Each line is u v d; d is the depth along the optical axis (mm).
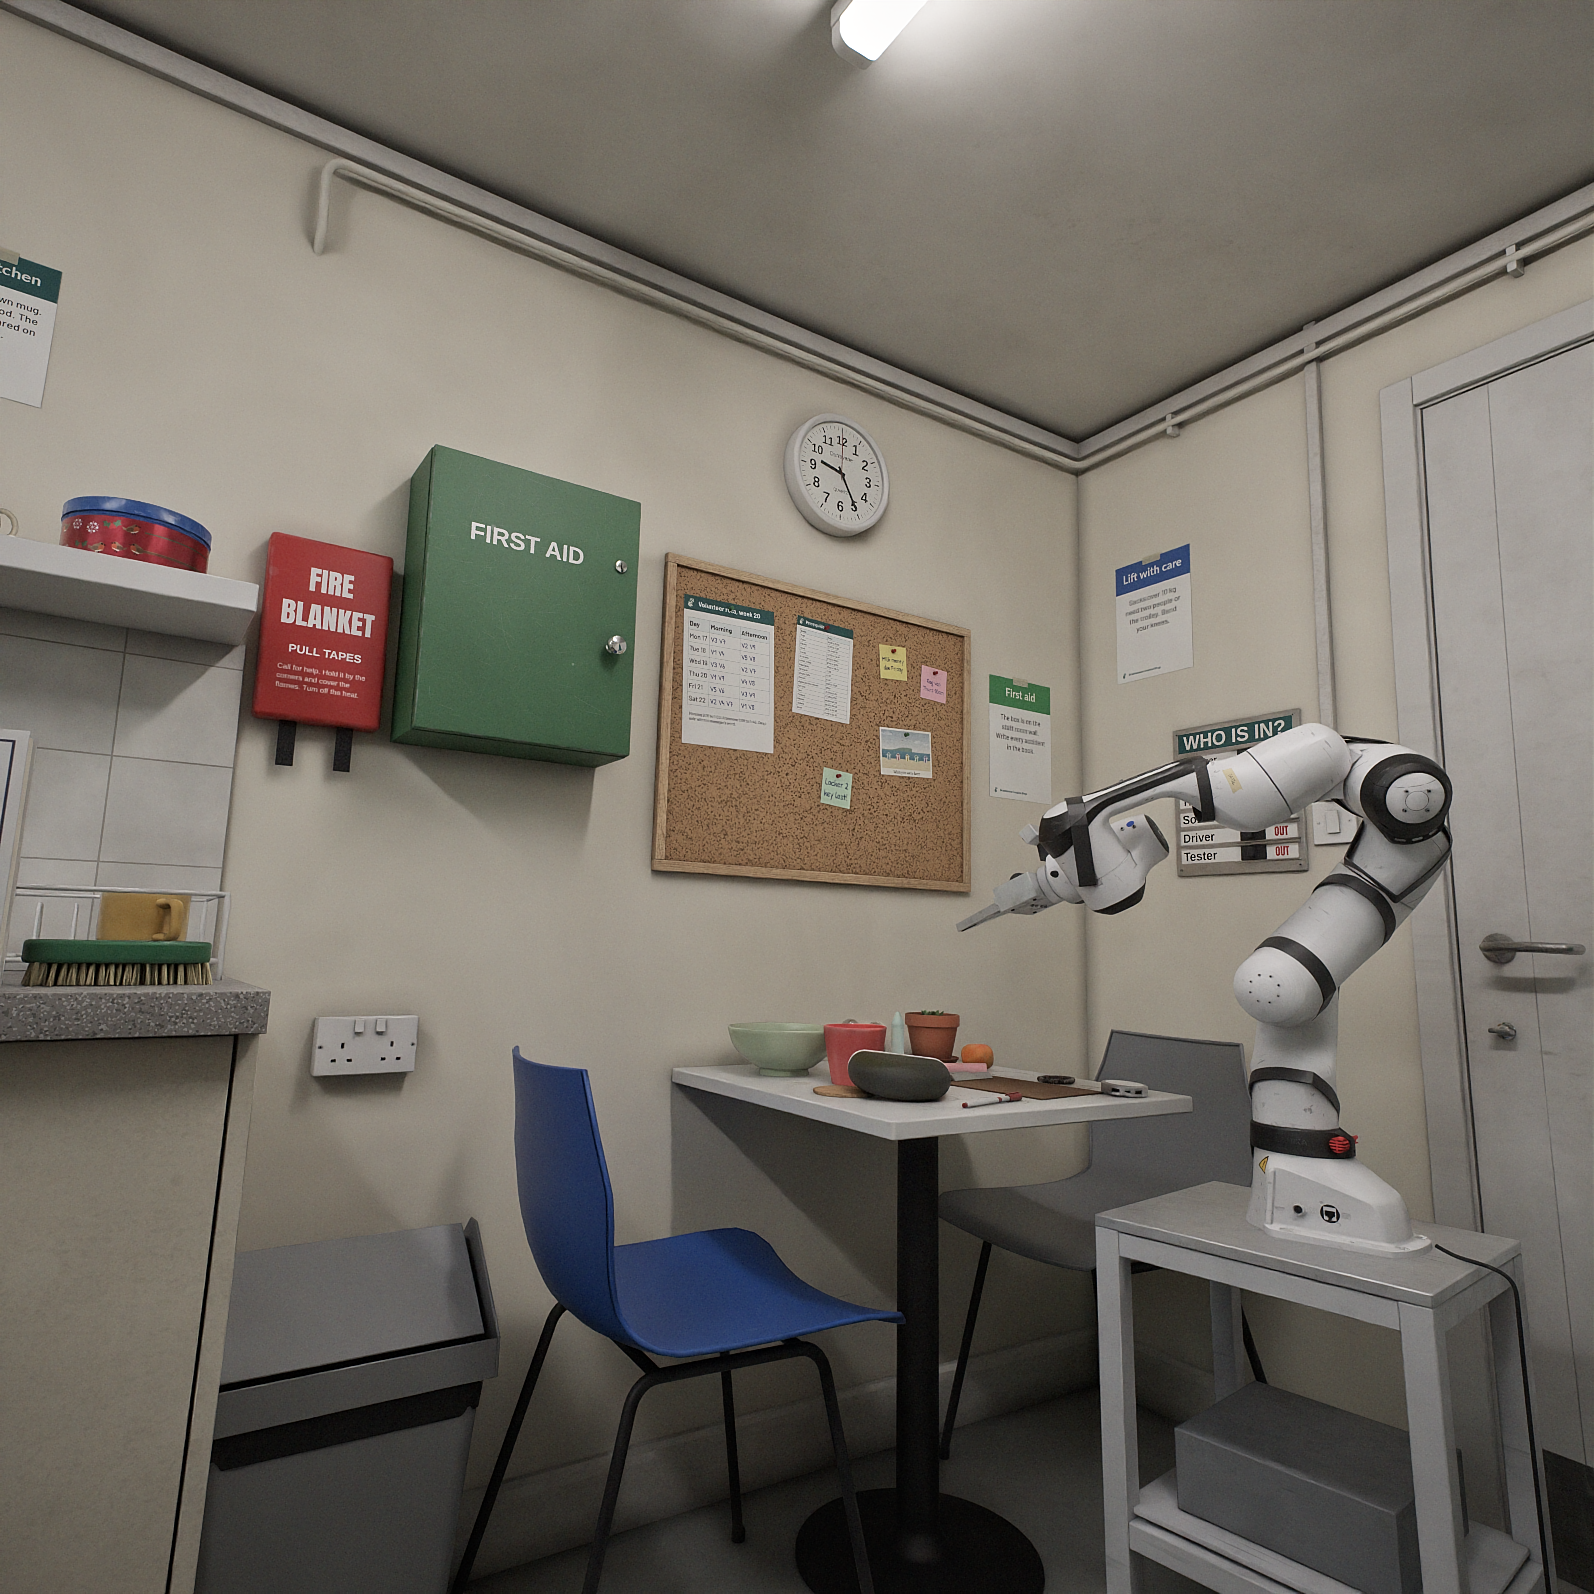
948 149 1765
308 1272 1367
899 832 2248
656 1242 1720
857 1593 1575
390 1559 1309
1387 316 2056
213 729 1543
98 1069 952
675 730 1969
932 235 1971
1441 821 1366
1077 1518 1822
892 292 2140
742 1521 1778
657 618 1986
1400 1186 1903
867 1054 1589
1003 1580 1617
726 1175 1934
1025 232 1958
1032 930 2453
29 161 1510
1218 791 1452
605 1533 1231
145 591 1340
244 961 1538
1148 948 2397
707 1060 1939
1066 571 2667
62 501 1481
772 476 2178
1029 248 2001
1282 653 2198
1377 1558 1266
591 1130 1297
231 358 1623
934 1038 2043
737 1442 1871
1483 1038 1818
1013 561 2561
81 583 1315
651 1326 1416
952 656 2396
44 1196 922
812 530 2221
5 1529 888
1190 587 2405
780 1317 1432
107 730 1471
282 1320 1303
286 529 1637
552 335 1932
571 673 1713
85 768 1452
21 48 1523
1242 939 2205
